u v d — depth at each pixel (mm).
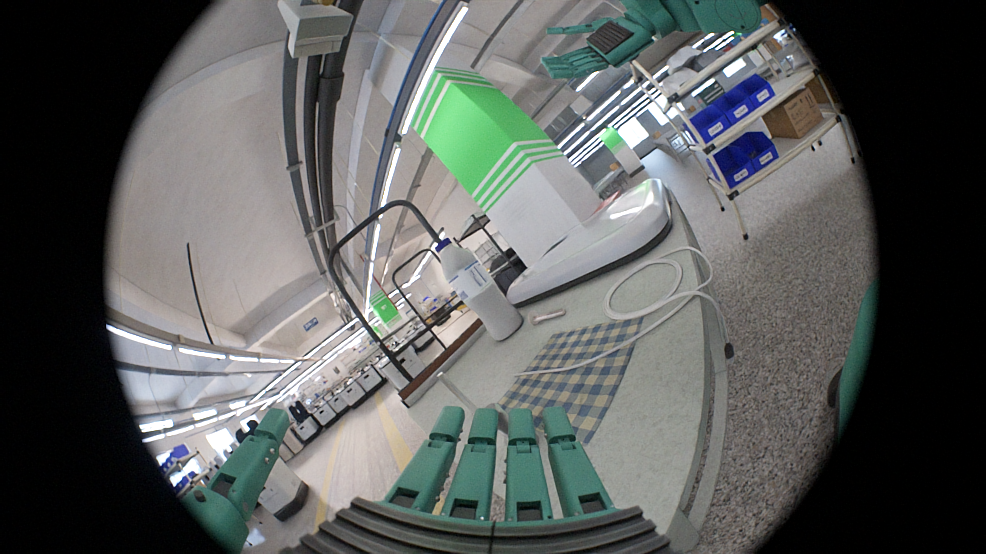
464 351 655
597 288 415
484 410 113
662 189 488
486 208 2031
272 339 7079
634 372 177
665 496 55
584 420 168
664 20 91
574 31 210
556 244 845
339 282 838
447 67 1623
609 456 115
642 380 160
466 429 275
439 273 12787
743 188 597
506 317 524
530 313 481
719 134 586
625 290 326
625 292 321
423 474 57
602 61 189
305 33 108
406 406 494
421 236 10722
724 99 563
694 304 177
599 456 122
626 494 76
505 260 2254
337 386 7094
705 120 749
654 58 732
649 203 394
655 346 182
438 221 10362
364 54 1599
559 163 1791
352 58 1540
